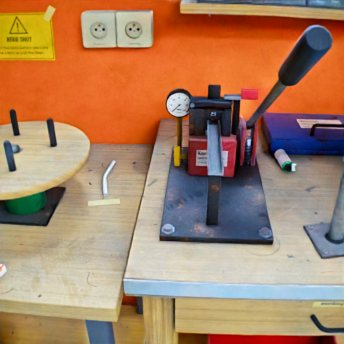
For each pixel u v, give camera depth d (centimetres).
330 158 90.0
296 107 106.6
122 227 81.9
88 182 96.5
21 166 75.7
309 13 77.9
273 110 107.5
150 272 59.9
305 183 81.0
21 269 71.1
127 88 107.1
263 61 101.0
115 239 78.6
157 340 70.8
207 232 66.1
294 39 97.6
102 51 102.3
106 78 106.0
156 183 81.1
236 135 84.8
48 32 100.4
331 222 63.8
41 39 101.4
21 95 109.8
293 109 107.0
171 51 101.3
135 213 85.9
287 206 74.2
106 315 64.9
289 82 44.1
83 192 92.8
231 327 65.7
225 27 97.4
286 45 98.5
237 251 63.8
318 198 76.3
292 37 97.3
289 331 65.5
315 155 91.2
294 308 62.5
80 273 70.6
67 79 106.7
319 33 34.0
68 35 100.6
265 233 64.9
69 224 82.6
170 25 98.0
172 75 104.5
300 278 58.5
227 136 77.8
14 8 97.6
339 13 77.4
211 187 63.7
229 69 102.7
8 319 136.4
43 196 86.2
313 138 89.4
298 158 89.9
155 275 59.4
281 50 99.2
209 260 62.1
